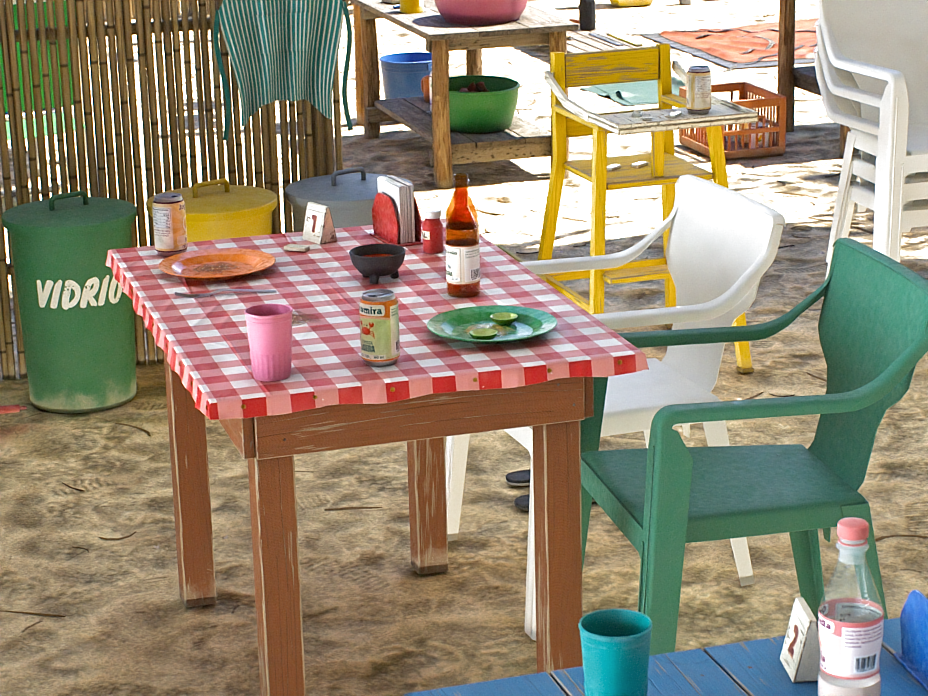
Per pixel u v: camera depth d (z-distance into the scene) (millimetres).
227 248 4500
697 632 4525
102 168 6224
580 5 11785
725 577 4795
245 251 4481
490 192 8495
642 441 5660
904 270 4063
